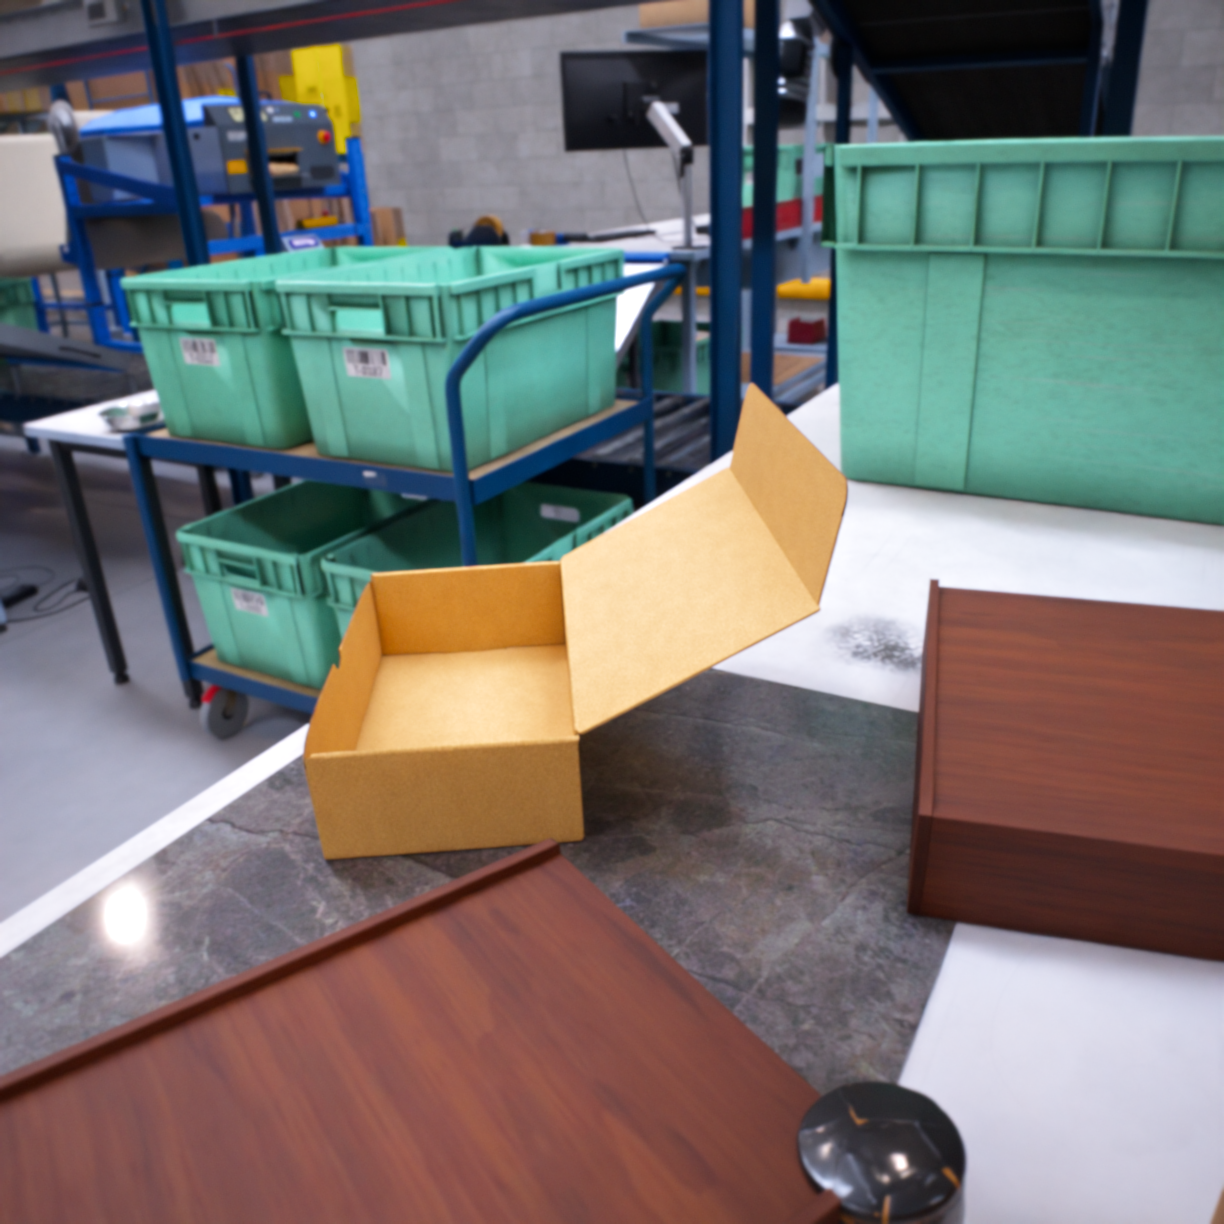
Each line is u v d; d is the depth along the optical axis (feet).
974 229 2.867
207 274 7.043
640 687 1.627
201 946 1.504
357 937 1.263
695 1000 1.161
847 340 3.228
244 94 11.274
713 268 6.810
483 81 26.759
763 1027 1.325
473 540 5.641
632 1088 1.054
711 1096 1.040
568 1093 1.051
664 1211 0.926
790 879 1.592
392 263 6.641
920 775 1.522
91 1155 0.998
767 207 8.912
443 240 29.323
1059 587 2.573
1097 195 2.709
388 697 2.172
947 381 3.117
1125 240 2.722
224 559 7.031
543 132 26.487
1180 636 1.940
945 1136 0.955
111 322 26.046
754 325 9.393
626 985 1.186
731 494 2.100
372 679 2.220
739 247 6.676
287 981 1.212
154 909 1.584
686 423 9.234
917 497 3.257
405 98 28.122
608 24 24.534
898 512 3.134
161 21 8.308
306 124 14.068
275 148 13.725
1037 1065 1.252
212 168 13.268
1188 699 1.724
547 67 25.733
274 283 5.995
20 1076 1.068
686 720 2.047
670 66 11.409
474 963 1.229
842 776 1.844
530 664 2.285
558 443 6.205
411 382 5.624
